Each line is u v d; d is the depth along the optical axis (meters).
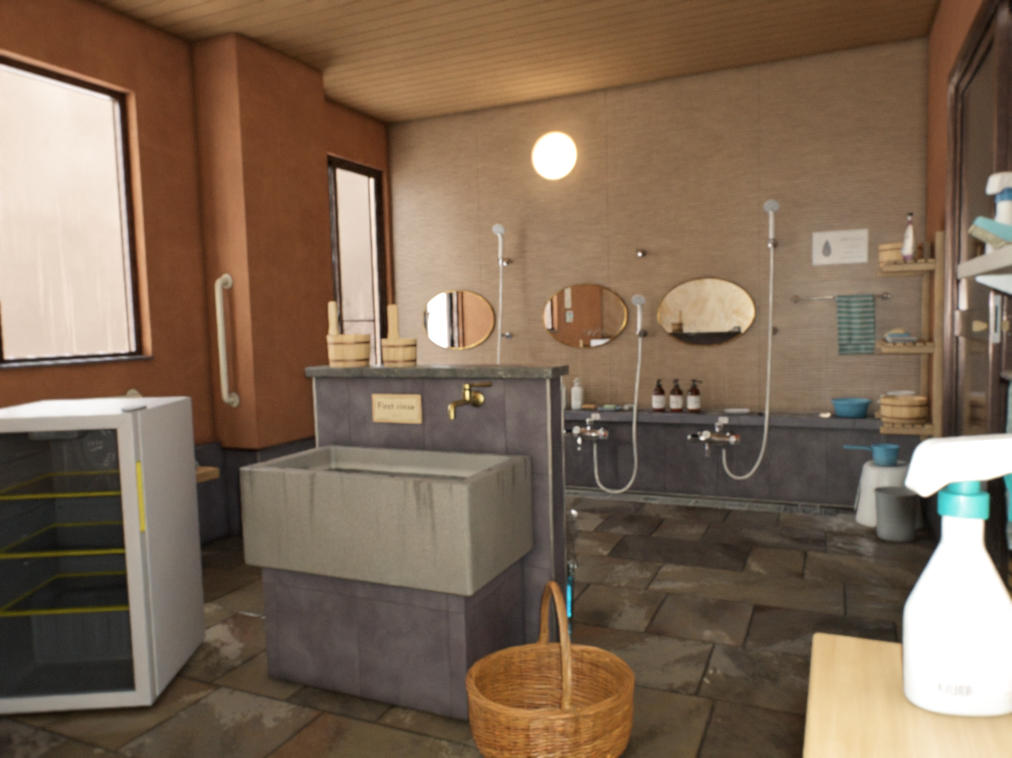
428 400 2.426
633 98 4.514
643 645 2.418
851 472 4.041
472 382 2.353
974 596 0.566
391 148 5.250
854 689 0.617
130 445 2.035
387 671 2.082
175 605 2.290
